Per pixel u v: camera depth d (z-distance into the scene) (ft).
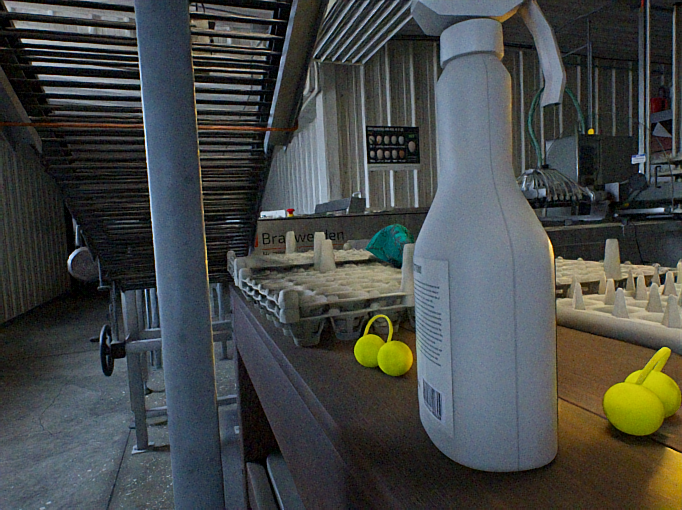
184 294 1.020
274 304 1.804
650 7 9.032
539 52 0.842
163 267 1.002
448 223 0.764
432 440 0.831
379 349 1.273
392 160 12.079
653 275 1.987
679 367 1.180
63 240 22.773
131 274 4.776
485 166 0.764
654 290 1.510
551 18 11.490
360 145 11.830
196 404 1.041
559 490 0.685
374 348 1.269
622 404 0.817
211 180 3.143
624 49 13.815
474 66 0.768
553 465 0.753
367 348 1.270
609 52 14.185
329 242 2.573
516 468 0.725
